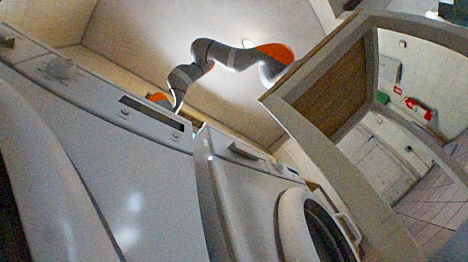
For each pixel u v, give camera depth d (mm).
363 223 78
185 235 126
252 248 146
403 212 641
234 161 305
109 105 167
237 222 171
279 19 1422
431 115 674
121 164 132
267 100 252
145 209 117
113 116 162
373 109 369
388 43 813
